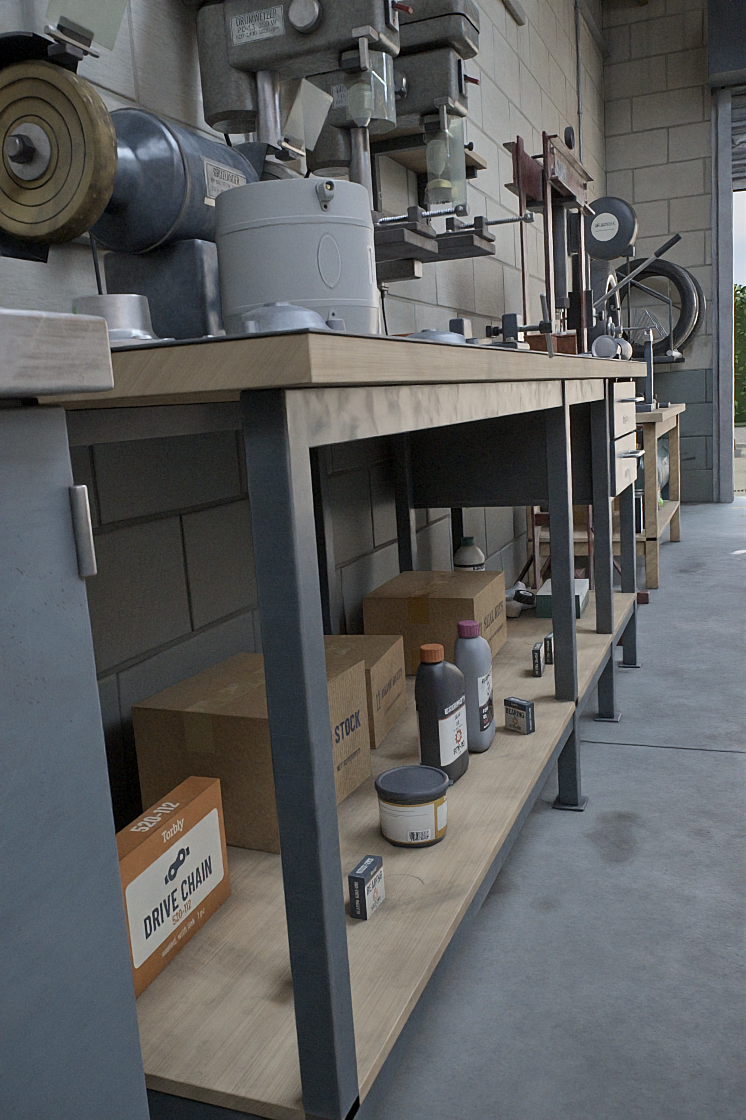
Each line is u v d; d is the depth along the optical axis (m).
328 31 1.552
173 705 1.389
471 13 1.908
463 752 1.568
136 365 0.740
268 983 1.040
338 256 0.866
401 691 1.897
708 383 6.445
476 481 2.494
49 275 1.375
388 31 1.563
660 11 6.145
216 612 1.802
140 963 1.035
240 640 1.888
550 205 2.991
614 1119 1.116
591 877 1.667
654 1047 1.231
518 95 4.084
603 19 6.275
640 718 2.439
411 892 1.211
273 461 0.743
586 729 2.387
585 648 2.281
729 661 2.873
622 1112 1.125
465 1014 1.322
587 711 2.518
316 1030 0.828
